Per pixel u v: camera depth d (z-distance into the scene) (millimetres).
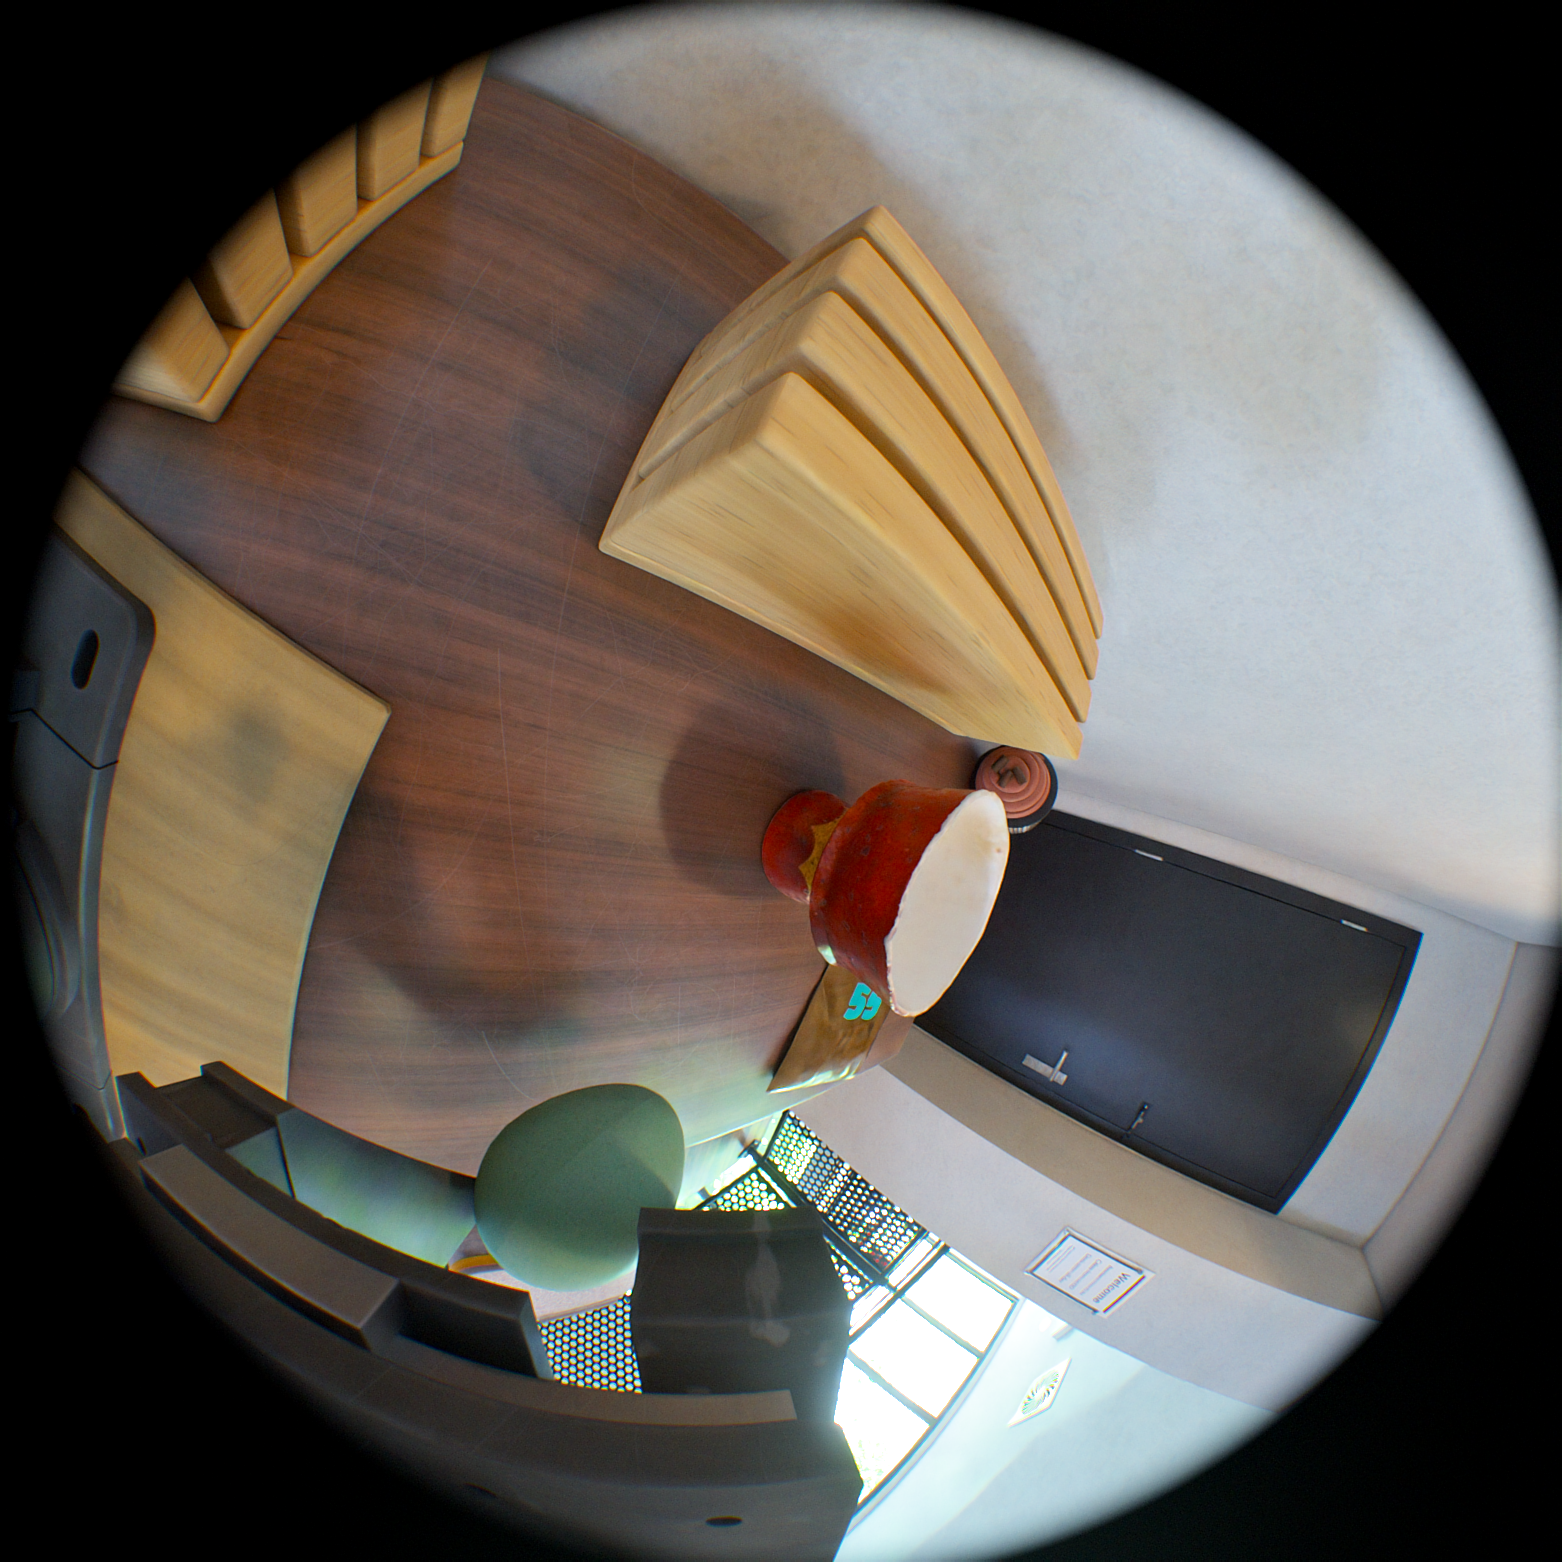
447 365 61
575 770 124
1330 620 152
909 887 113
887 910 116
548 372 80
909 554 75
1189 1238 498
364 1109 84
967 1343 2211
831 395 59
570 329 77
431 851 98
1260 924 840
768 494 65
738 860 177
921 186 63
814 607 119
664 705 139
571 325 77
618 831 139
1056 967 1318
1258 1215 473
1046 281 87
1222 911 946
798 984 228
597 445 99
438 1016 104
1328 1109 468
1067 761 989
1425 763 153
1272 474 105
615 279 76
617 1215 73
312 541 56
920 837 120
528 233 51
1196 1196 648
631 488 101
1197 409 105
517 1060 126
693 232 80
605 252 69
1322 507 96
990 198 59
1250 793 554
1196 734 467
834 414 55
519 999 124
